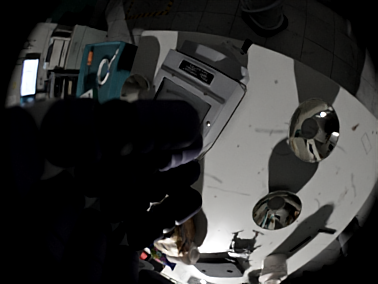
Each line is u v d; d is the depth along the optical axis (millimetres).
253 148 310
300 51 763
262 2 517
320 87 218
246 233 355
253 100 291
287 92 256
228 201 360
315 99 199
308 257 267
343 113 200
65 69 1167
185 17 1063
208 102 187
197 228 426
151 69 380
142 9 1222
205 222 406
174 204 57
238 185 340
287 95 257
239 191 342
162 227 52
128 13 1314
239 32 925
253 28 860
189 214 57
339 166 219
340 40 540
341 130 208
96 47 509
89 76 559
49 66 949
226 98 179
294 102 253
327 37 604
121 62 444
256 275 359
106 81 499
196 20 1033
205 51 180
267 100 278
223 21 948
